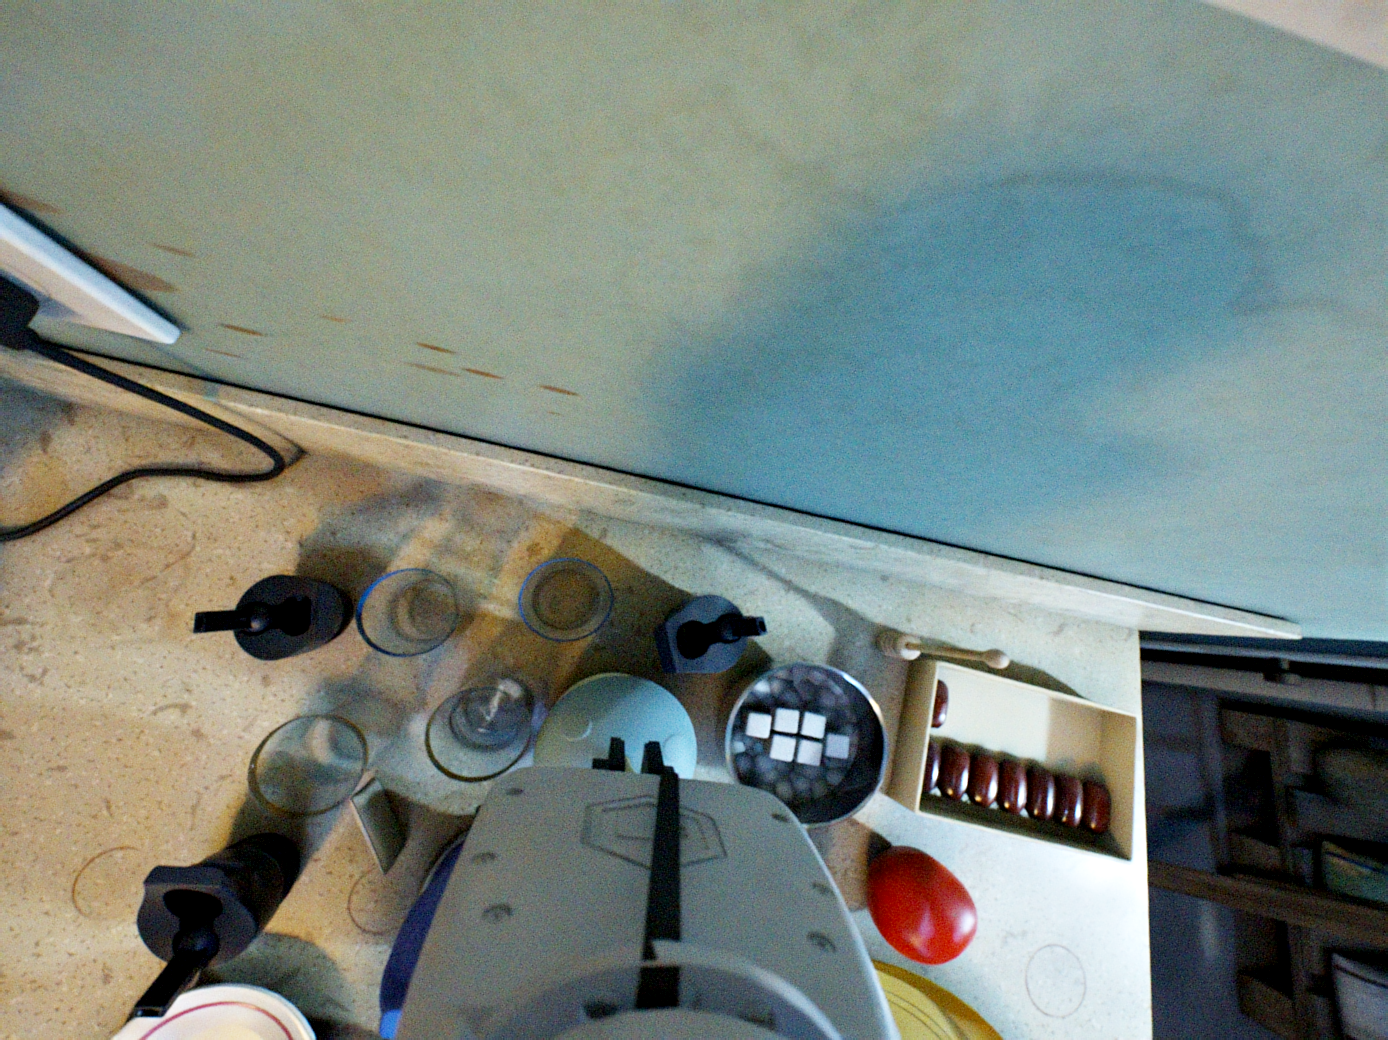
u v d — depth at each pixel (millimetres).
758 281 116
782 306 124
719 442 222
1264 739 1342
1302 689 1029
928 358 133
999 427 162
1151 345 113
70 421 343
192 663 320
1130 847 359
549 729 272
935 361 134
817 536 313
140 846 294
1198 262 90
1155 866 1192
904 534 319
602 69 77
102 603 320
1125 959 368
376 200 114
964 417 160
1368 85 62
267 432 318
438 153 98
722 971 82
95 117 106
